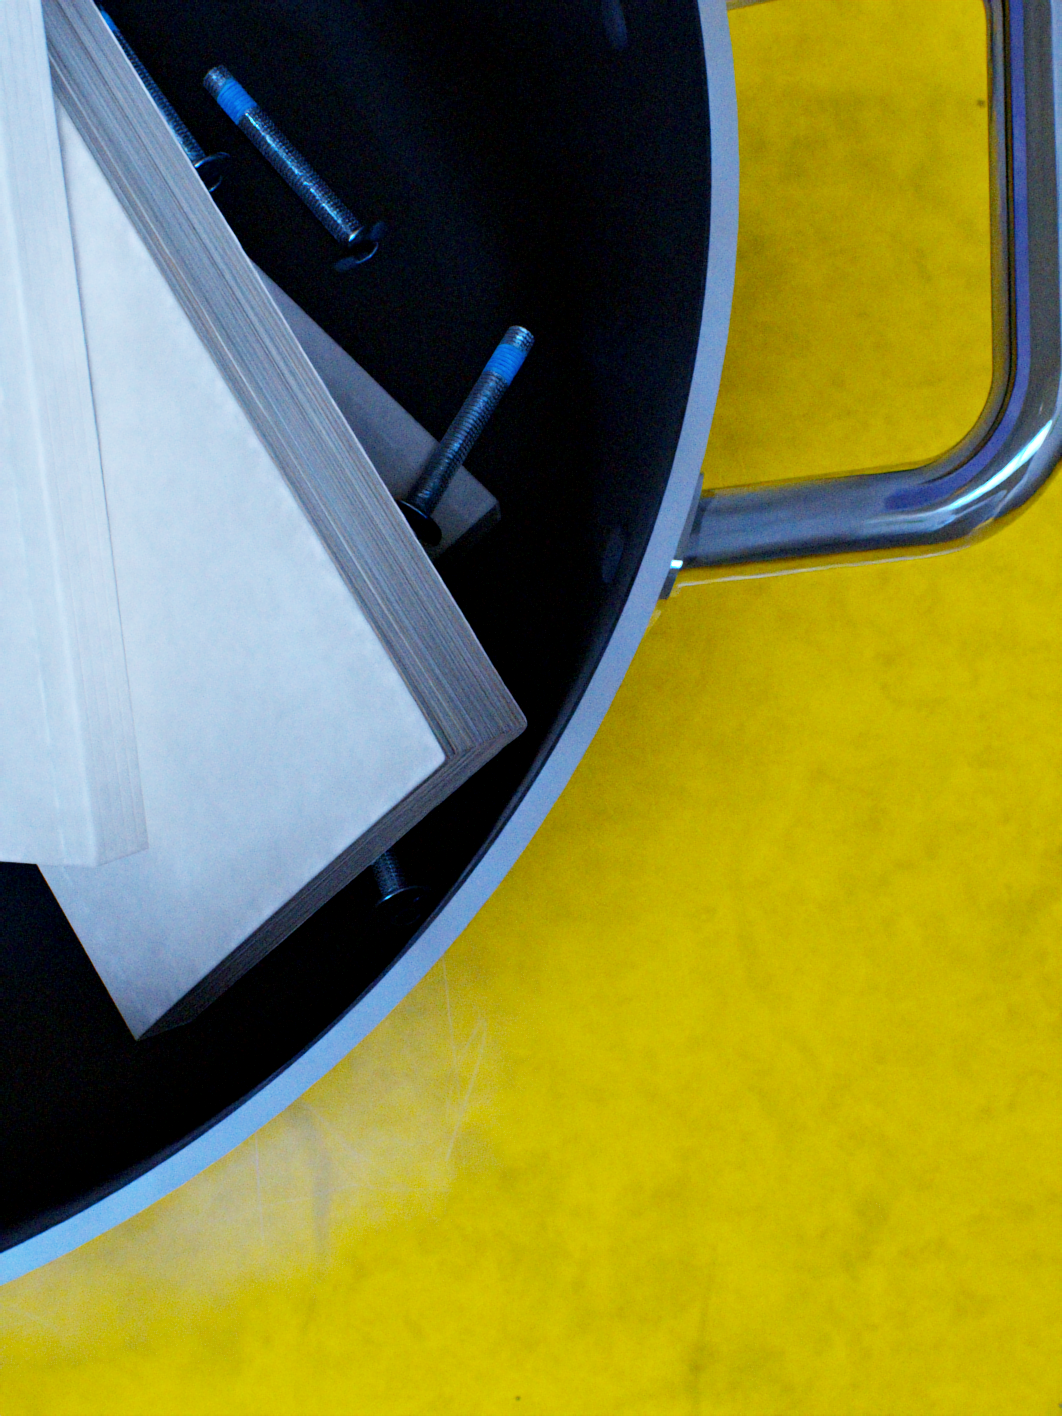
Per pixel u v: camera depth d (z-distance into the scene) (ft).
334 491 1.926
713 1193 2.235
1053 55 1.700
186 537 1.962
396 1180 2.241
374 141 2.334
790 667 2.289
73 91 1.975
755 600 2.297
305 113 2.338
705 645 2.293
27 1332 2.230
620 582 1.736
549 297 2.280
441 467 2.205
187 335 1.930
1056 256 1.684
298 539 1.905
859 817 2.273
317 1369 2.222
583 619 2.016
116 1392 2.222
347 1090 2.251
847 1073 2.246
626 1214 2.234
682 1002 2.255
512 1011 2.257
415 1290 2.229
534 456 2.285
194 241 1.969
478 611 2.279
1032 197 1.690
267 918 1.982
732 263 1.669
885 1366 2.215
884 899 2.264
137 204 1.956
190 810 2.007
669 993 2.256
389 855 2.184
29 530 1.971
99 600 1.996
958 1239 2.227
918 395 2.317
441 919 1.621
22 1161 2.214
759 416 2.317
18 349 1.945
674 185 1.795
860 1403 2.212
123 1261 2.236
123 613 2.009
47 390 1.955
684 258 1.754
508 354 2.245
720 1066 2.248
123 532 1.995
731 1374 2.217
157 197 1.970
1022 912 2.260
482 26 2.222
